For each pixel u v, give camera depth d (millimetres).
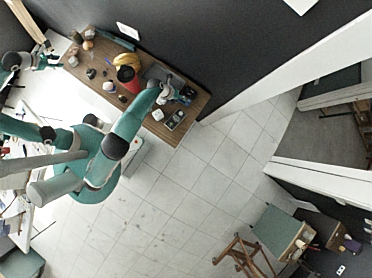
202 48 513
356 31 108
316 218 1561
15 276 776
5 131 310
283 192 1964
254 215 1912
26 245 834
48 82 1484
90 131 736
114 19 584
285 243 1191
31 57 274
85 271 1625
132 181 1697
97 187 524
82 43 741
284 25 230
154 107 825
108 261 1677
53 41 1443
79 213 1613
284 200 1975
